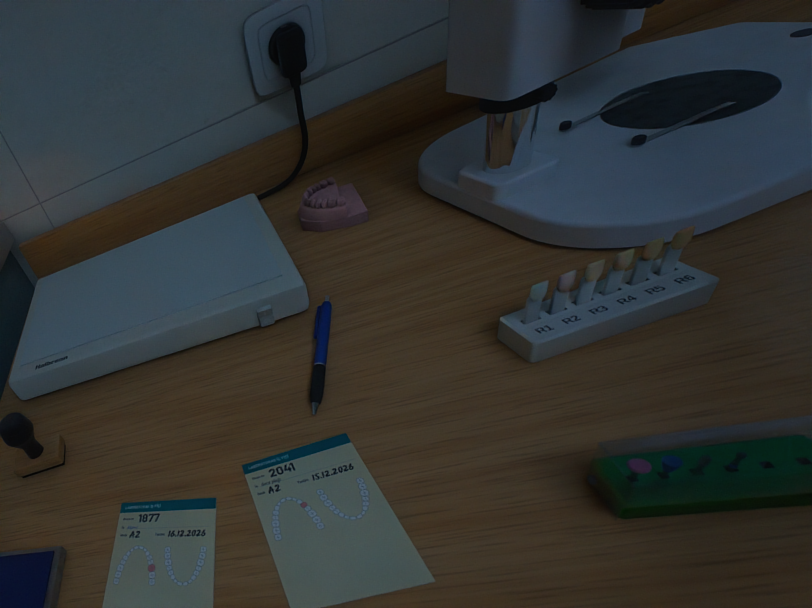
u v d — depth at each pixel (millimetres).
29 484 412
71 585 323
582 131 397
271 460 325
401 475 281
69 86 563
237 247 473
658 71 411
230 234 497
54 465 407
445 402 302
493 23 308
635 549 213
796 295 259
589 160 369
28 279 744
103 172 632
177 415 395
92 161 623
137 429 403
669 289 272
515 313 305
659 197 316
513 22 296
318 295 426
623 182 339
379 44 524
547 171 369
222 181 615
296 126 572
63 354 472
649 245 266
